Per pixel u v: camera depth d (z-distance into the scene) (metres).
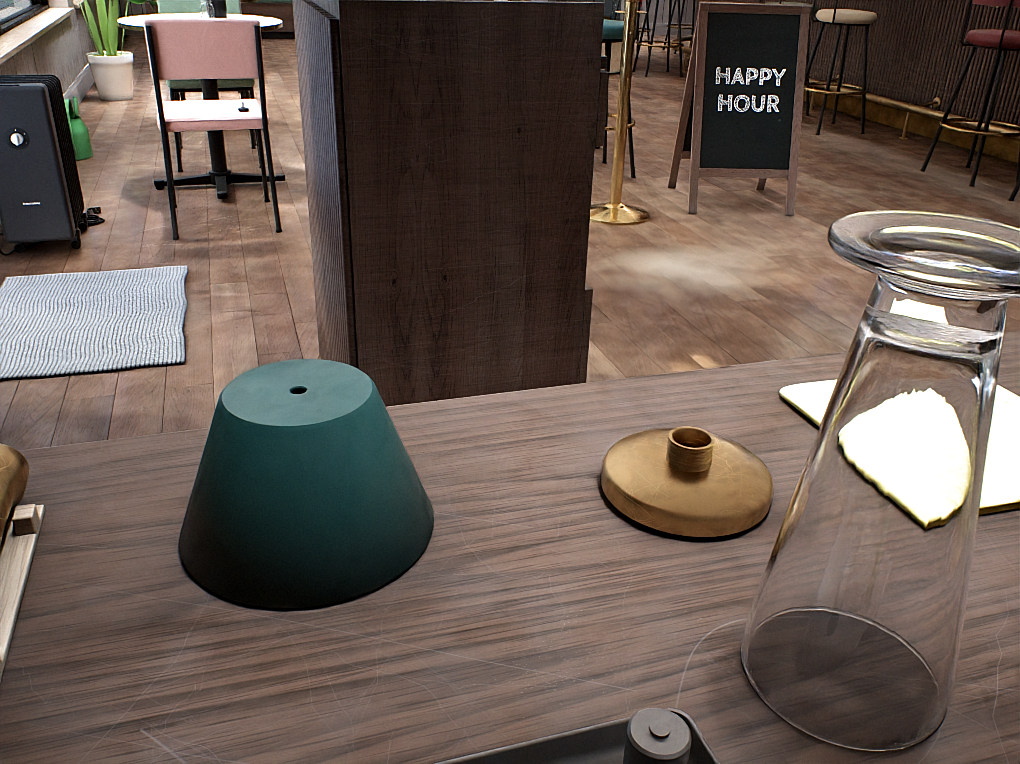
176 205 3.953
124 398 2.359
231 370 2.526
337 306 1.806
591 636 0.384
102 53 6.160
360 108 1.497
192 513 0.413
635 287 3.228
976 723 0.348
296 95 6.703
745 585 0.418
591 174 1.678
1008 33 4.541
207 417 2.280
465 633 0.384
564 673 0.365
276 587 0.390
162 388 2.416
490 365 1.794
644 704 0.351
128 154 4.837
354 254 1.606
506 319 1.759
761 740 0.337
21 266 3.229
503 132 1.591
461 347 1.756
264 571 0.390
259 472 0.385
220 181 4.182
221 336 2.732
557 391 0.591
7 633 0.370
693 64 4.099
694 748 0.322
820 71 6.946
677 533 0.447
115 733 0.331
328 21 1.443
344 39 1.442
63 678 0.354
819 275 3.406
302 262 3.359
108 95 6.246
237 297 3.023
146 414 2.286
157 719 0.337
